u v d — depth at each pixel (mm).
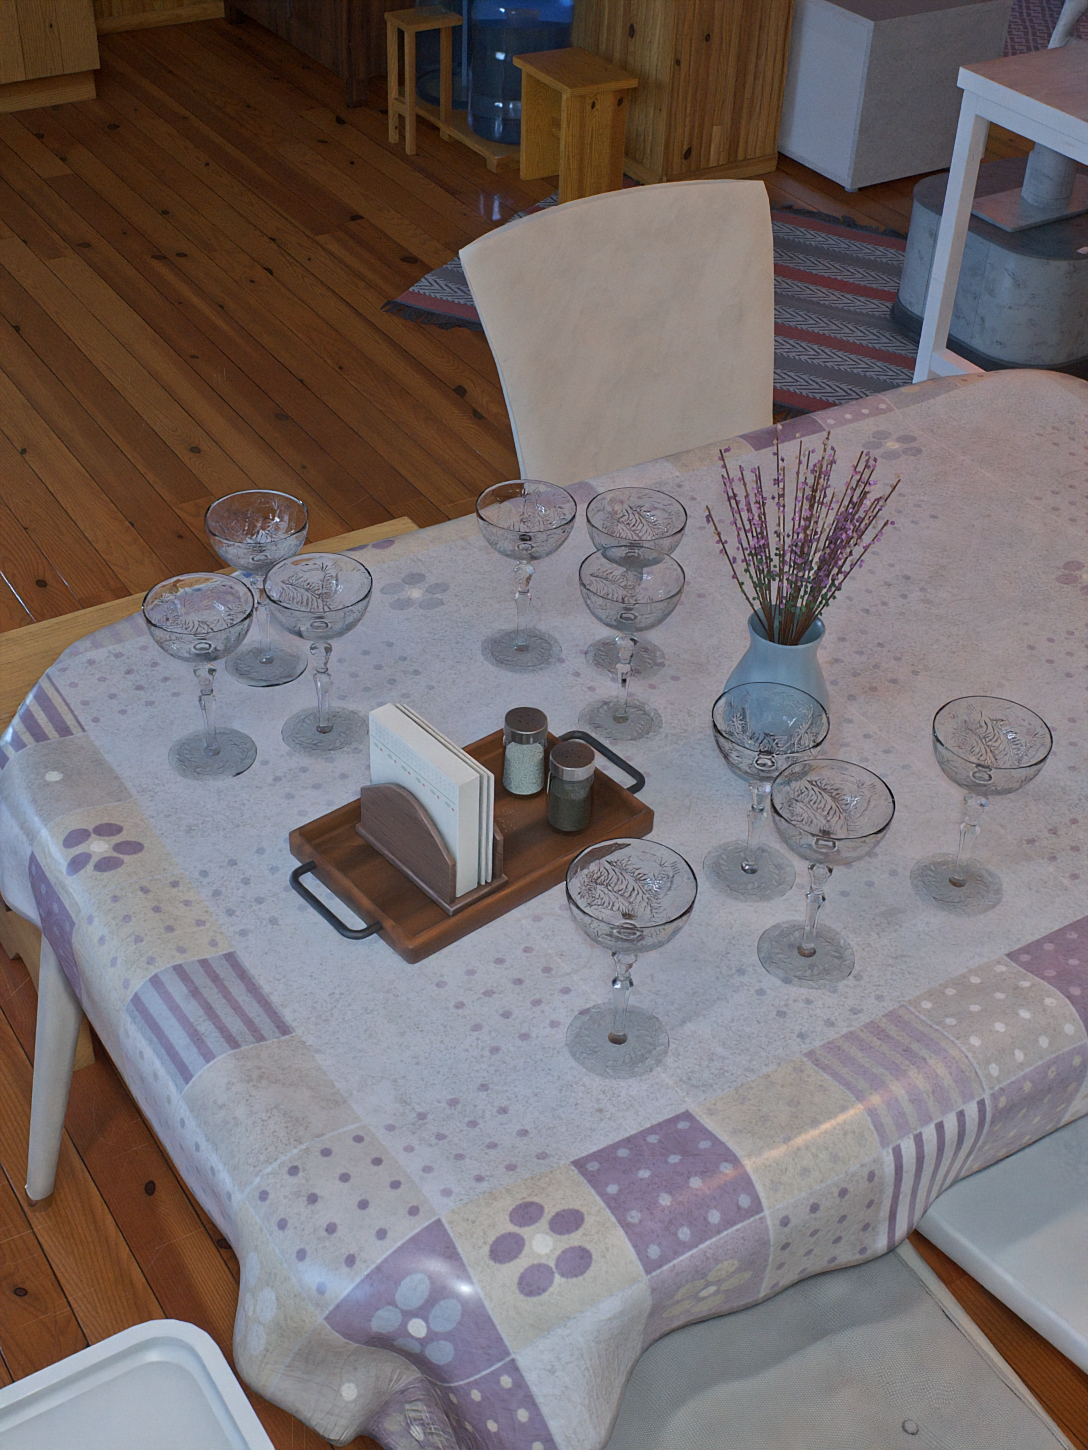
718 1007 1407
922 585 1883
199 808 1567
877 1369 1450
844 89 4534
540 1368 1204
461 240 4356
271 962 1427
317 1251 1223
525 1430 1209
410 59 4622
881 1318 1484
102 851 1503
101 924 1447
